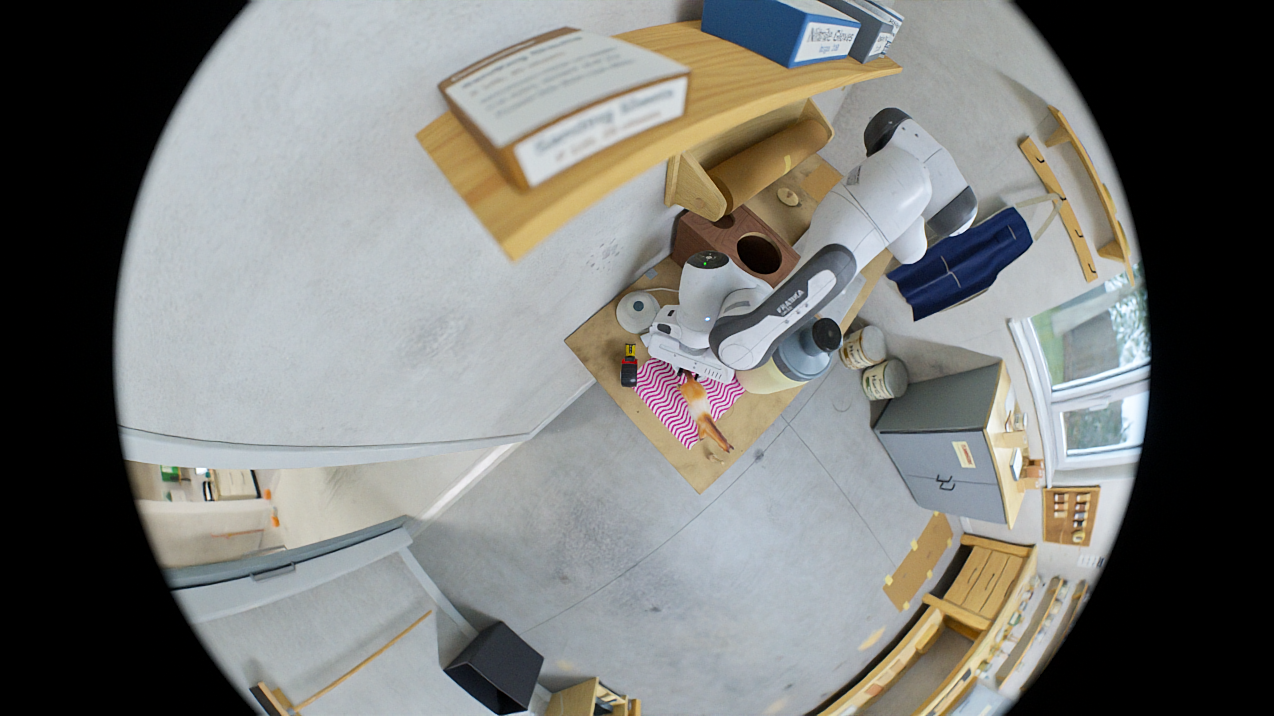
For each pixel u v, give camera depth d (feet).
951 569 3.533
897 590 3.705
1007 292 1.648
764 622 3.923
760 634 3.851
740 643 3.826
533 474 4.733
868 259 0.958
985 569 2.192
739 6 0.454
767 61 0.579
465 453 4.814
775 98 0.536
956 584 2.771
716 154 1.676
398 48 0.291
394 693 1.312
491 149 0.373
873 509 4.321
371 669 1.403
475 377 1.954
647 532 4.484
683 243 2.395
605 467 4.747
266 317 0.450
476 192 0.456
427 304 1.115
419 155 0.606
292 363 0.635
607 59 0.391
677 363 2.158
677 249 2.555
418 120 0.512
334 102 0.275
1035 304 1.221
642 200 1.725
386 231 0.709
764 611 3.992
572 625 4.046
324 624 1.371
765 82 0.538
